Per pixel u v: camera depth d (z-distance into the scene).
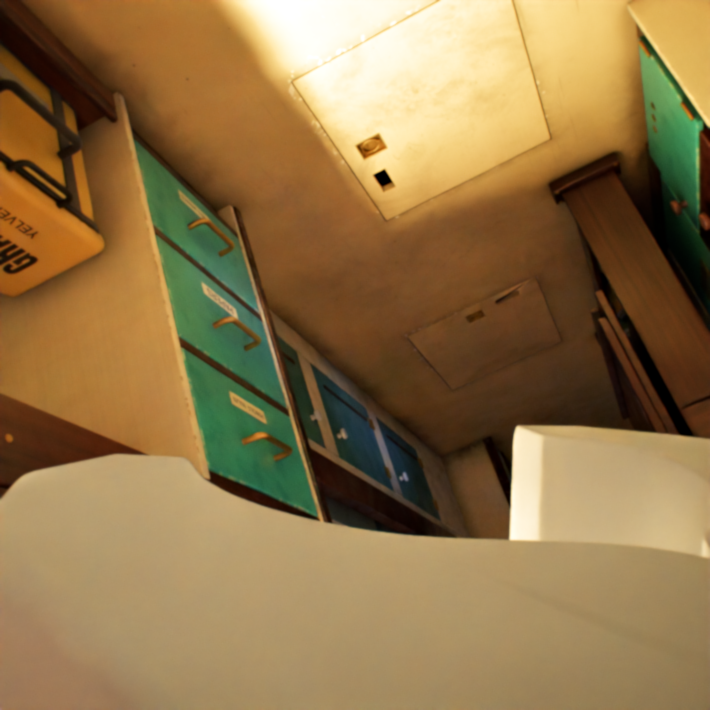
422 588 0.065
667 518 0.101
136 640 0.057
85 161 1.302
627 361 1.700
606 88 1.691
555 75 1.614
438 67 1.502
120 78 1.319
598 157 1.889
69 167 1.170
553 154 1.830
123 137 1.290
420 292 2.170
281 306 2.031
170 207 1.323
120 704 0.052
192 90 1.381
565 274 2.325
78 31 1.226
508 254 2.139
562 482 0.124
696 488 0.093
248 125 1.487
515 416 3.190
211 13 1.265
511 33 1.484
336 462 1.977
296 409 1.452
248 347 1.351
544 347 2.711
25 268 1.150
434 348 2.478
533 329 2.569
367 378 2.518
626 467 0.110
